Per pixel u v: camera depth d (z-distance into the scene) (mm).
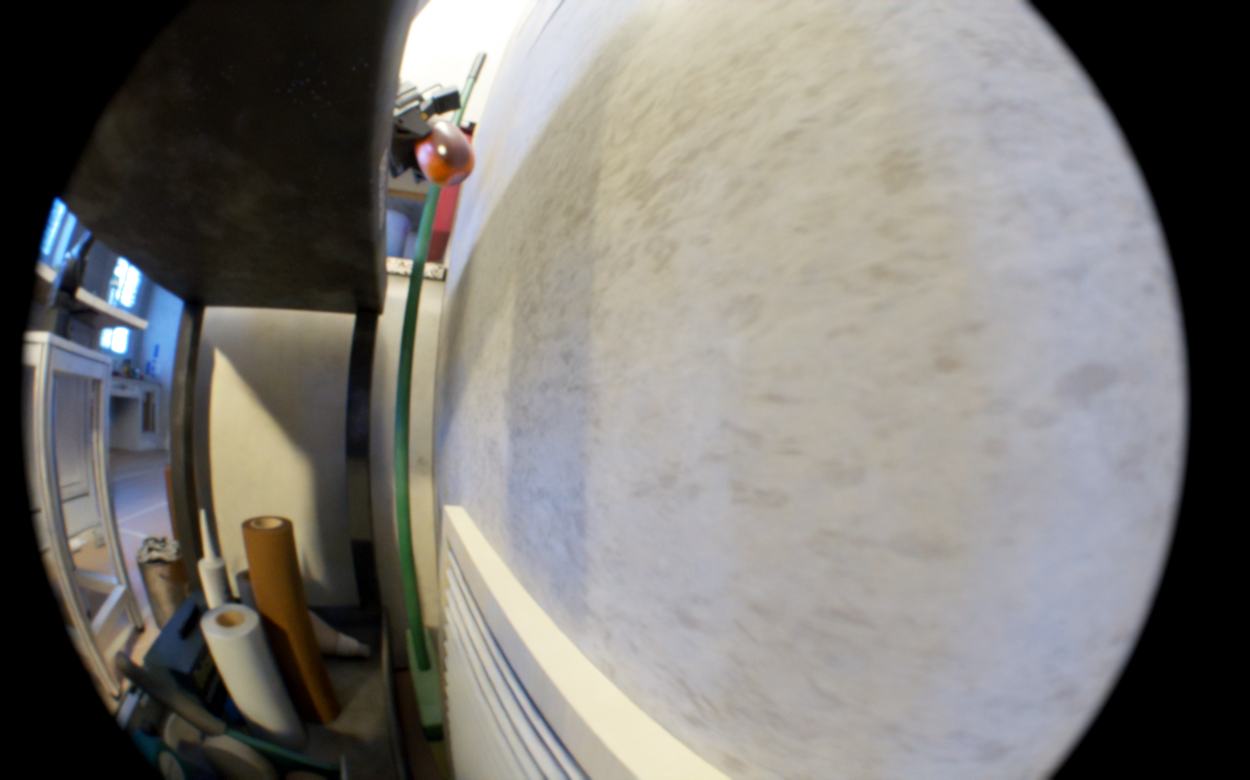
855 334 51
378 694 352
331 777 143
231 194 158
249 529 249
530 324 188
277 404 503
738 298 74
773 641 58
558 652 122
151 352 1830
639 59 109
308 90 103
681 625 81
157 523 650
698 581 78
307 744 192
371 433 610
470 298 374
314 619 397
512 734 138
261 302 422
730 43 68
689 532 83
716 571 74
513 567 200
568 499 139
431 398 679
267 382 491
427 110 375
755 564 66
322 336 557
